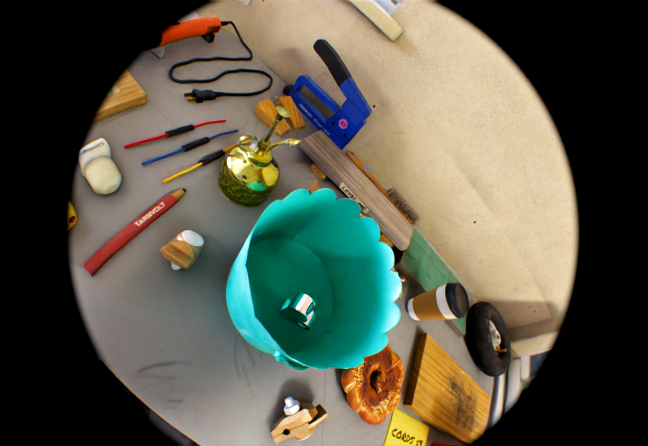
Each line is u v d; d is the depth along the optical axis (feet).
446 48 1.286
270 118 1.386
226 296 0.866
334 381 0.979
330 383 0.964
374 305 0.928
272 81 1.646
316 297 1.105
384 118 1.763
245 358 0.822
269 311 0.941
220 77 1.356
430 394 1.186
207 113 1.194
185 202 0.934
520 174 1.501
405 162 1.894
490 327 1.840
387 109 1.711
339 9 1.414
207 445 0.621
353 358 0.692
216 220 0.984
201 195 0.989
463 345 1.678
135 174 0.851
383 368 1.017
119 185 0.798
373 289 0.973
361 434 0.932
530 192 1.528
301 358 0.790
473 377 1.593
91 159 0.654
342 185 1.474
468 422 1.270
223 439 0.658
